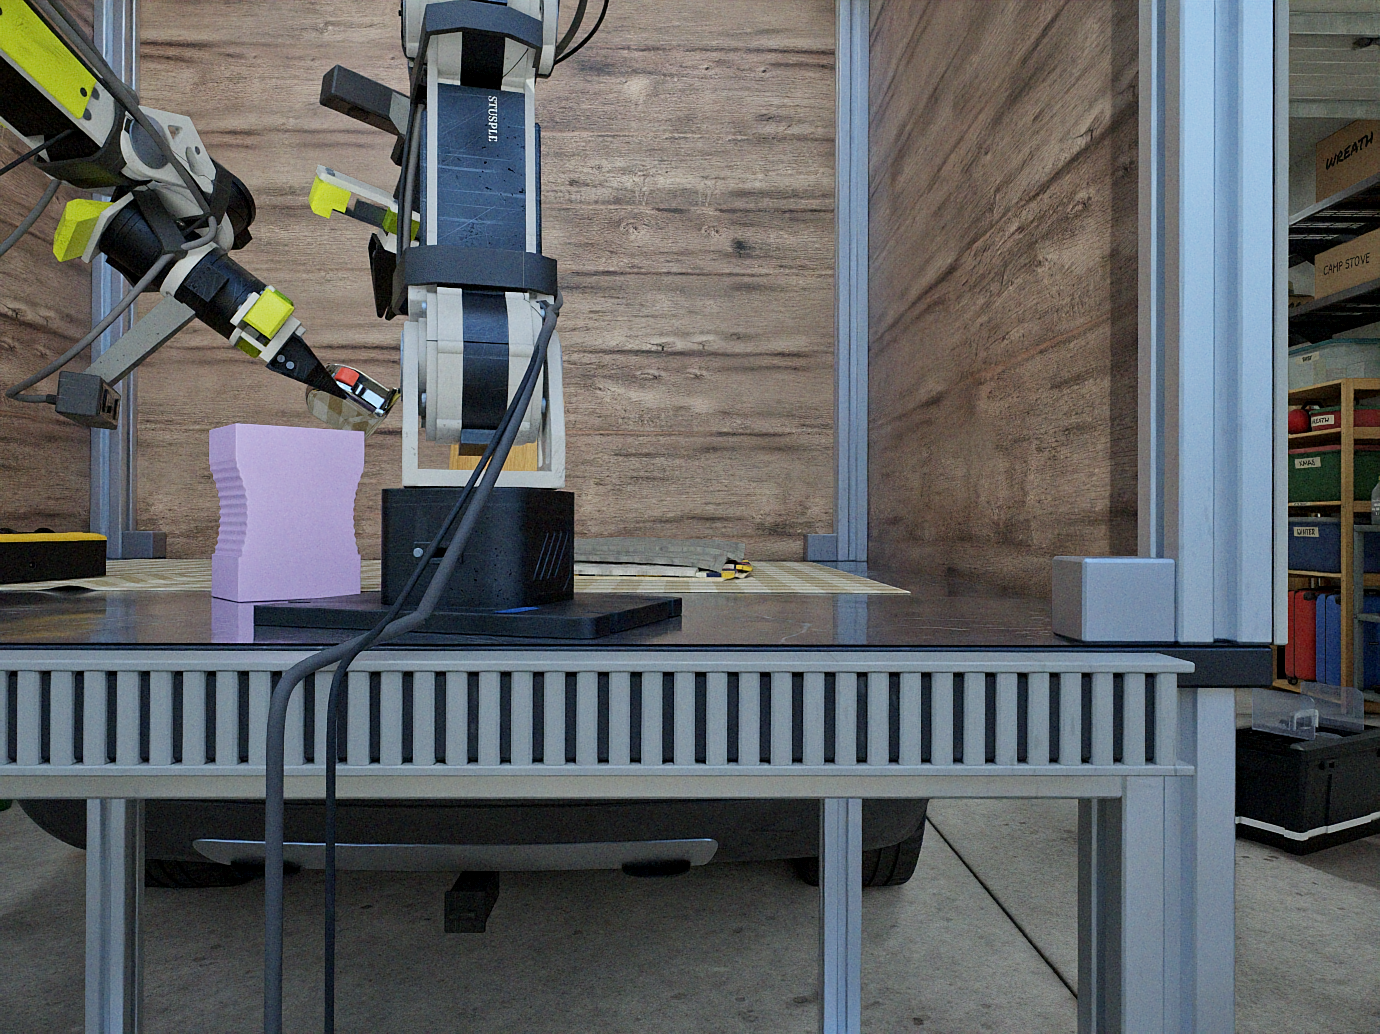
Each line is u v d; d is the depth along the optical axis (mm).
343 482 648
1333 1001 1901
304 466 632
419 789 417
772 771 378
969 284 850
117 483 1285
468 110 525
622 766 378
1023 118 718
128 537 1286
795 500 1340
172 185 772
